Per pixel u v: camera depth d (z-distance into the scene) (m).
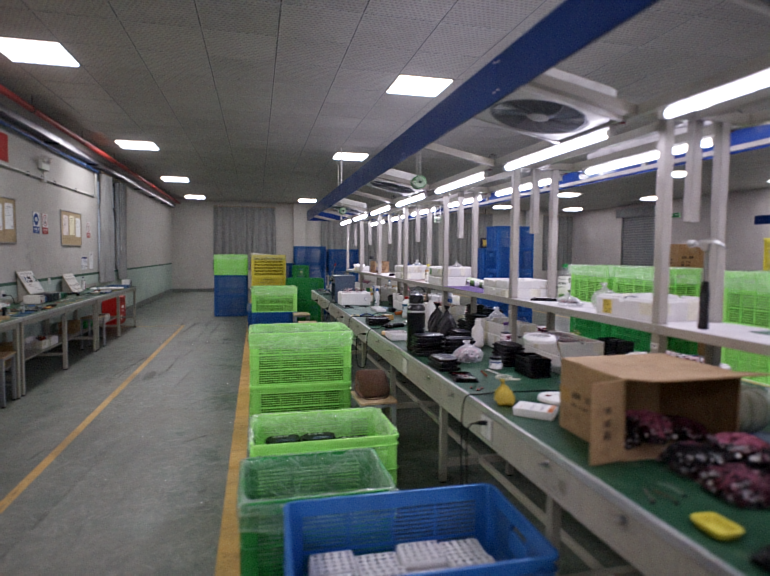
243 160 10.184
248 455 3.549
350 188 4.748
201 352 7.187
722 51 4.577
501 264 9.396
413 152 2.843
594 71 5.094
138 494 2.965
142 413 4.452
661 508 1.288
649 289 5.045
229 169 11.301
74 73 5.283
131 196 12.153
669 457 1.510
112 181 10.552
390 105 6.328
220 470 3.301
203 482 3.127
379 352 4.000
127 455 3.532
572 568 2.299
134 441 3.793
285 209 18.727
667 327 1.963
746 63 1.510
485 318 3.773
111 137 8.231
